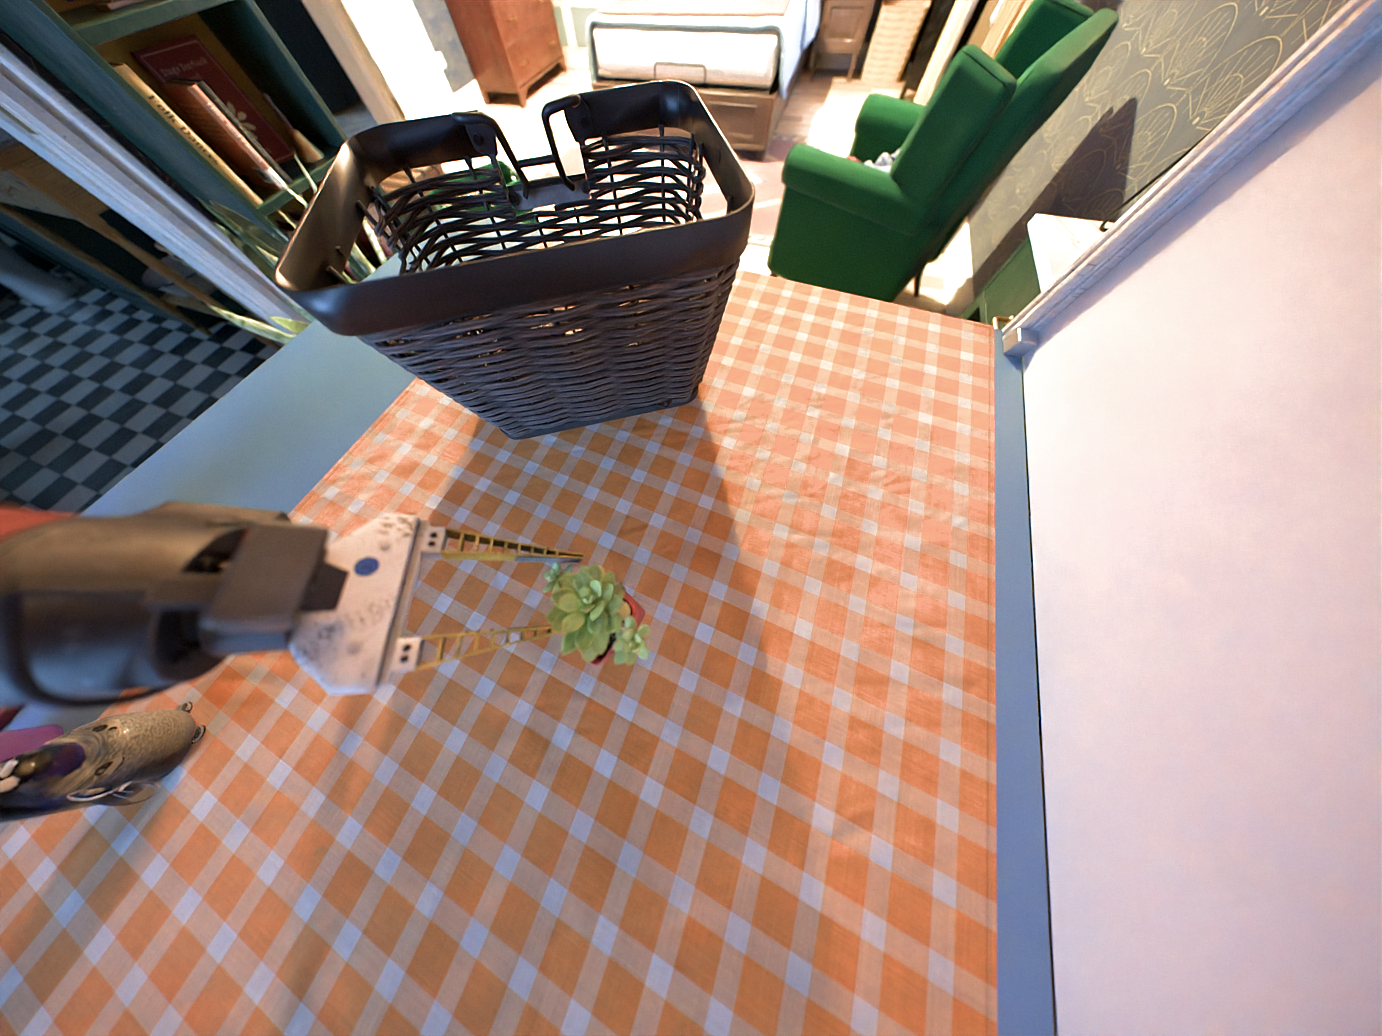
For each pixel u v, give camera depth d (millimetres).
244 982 258
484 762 311
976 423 445
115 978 262
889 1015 237
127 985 260
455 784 305
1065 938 242
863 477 419
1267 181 278
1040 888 260
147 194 866
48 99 728
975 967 244
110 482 1464
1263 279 259
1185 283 312
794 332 535
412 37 2399
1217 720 209
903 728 307
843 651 336
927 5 2657
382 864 284
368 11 2185
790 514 402
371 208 1170
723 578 373
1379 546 177
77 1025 253
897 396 470
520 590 378
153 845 296
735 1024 238
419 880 278
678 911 263
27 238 1603
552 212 416
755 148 2355
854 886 265
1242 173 298
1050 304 445
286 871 285
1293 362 230
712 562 381
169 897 281
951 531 384
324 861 286
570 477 439
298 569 133
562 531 406
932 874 266
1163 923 203
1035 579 355
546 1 3019
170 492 460
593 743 313
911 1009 237
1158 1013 194
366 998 252
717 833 282
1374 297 206
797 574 371
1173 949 197
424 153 361
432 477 449
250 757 321
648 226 447
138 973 263
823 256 1365
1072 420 377
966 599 352
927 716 310
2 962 269
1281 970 165
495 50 2805
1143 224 360
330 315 234
